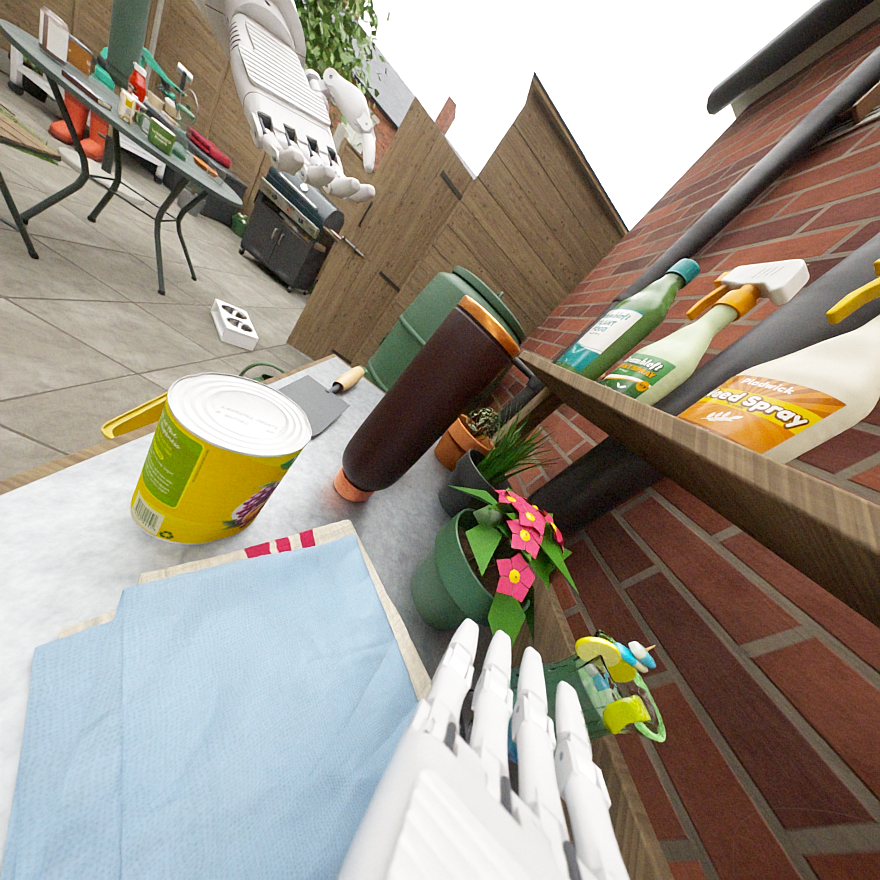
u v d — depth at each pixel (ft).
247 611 0.515
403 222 5.932
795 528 0.466
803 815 0.698
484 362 0.683
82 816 0.301
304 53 0.812
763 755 0.789
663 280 1.317
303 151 0.774
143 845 0.307
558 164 3.948
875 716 0.702
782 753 0.769
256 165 10.257
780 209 1.997
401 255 6.289
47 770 0.310
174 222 7.636
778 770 0.759
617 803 0.548
